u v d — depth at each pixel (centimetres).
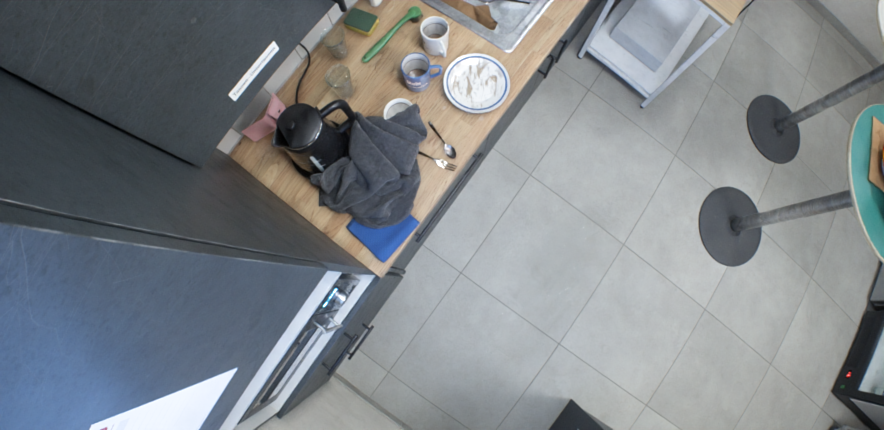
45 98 30.3
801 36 226.1
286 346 95.1
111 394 29.1
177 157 58.3
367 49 123.9
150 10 37.2
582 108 216.8
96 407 27.7
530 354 200.7
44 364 19.8
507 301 204.1
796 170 213.2
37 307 17.6
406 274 205.7
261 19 54.5
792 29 226.6
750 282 204.7
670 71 206.3
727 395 196.8
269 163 119.3
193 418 51.5
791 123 198.1
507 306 203.9
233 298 42.8
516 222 209.0
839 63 224.1
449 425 196.2
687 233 208.3
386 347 201.2
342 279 107.3
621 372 199.2
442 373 199.6
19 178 16.9
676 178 212.1
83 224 19.8
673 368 199.2
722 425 194.6
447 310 203.5
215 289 37.8
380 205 113.0
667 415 195.9
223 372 53.0
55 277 18.1
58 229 17.1
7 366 16.6
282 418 127.0
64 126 29.1
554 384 198.7
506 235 208.1
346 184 112.8
